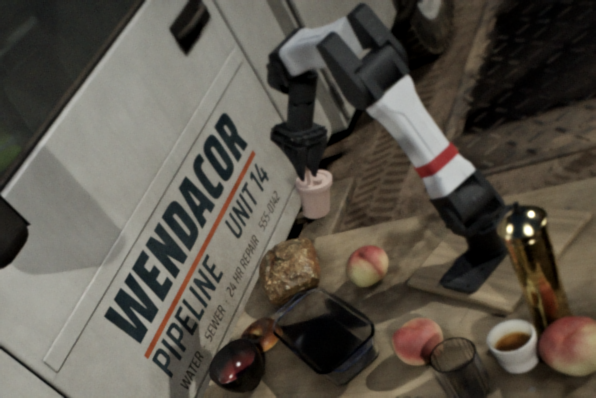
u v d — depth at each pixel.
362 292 1.170
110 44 1.458
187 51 1.635
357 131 3.109
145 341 1.532
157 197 1.550
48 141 1.318
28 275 1.285
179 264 1.620
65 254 1.353
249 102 1.835
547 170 2.105
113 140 1.450
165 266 1.581
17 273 1.266
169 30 1.584
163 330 1.578
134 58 1.497
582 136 2.082
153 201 1.540
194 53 1.655
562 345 0.765
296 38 1.018
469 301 0.983
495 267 0.976
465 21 3.067
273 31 1.923
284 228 1.994
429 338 0.920
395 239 1.201
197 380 1.676
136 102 1.503
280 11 1.973
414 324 0.943
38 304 1.303
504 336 0.864
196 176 1.665
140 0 1.528
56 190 1.334
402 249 1.170
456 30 3.072
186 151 1.627
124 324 1.480
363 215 2.642
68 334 1.354
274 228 1.941
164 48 1.572
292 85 1.131
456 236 1.079
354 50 0.912
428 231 1.153
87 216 1.396
